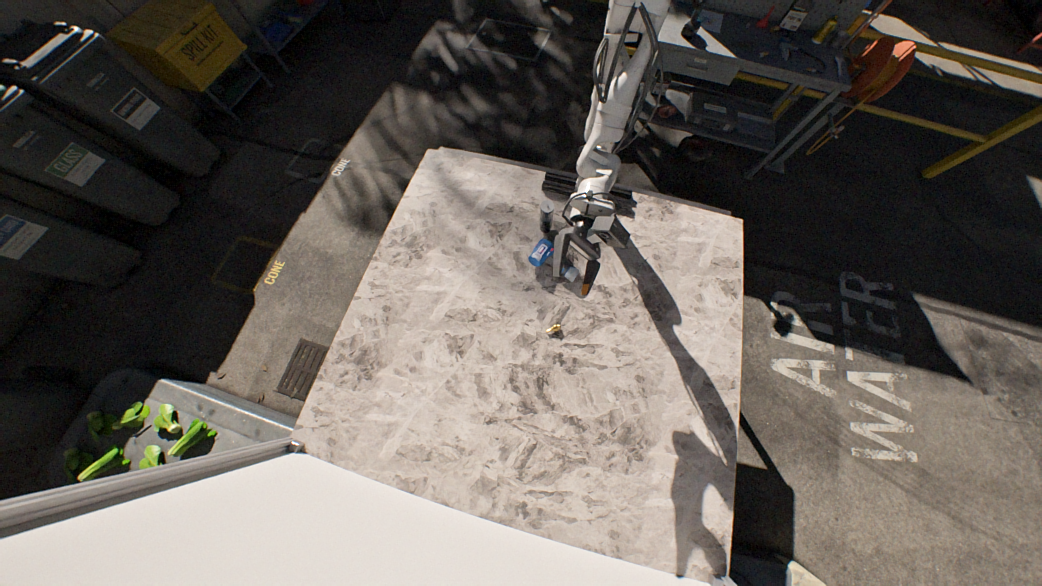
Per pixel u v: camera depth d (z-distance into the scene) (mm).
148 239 2110
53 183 1561
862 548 1427
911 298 1938
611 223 523
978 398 1691
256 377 1753
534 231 1149
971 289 1962
